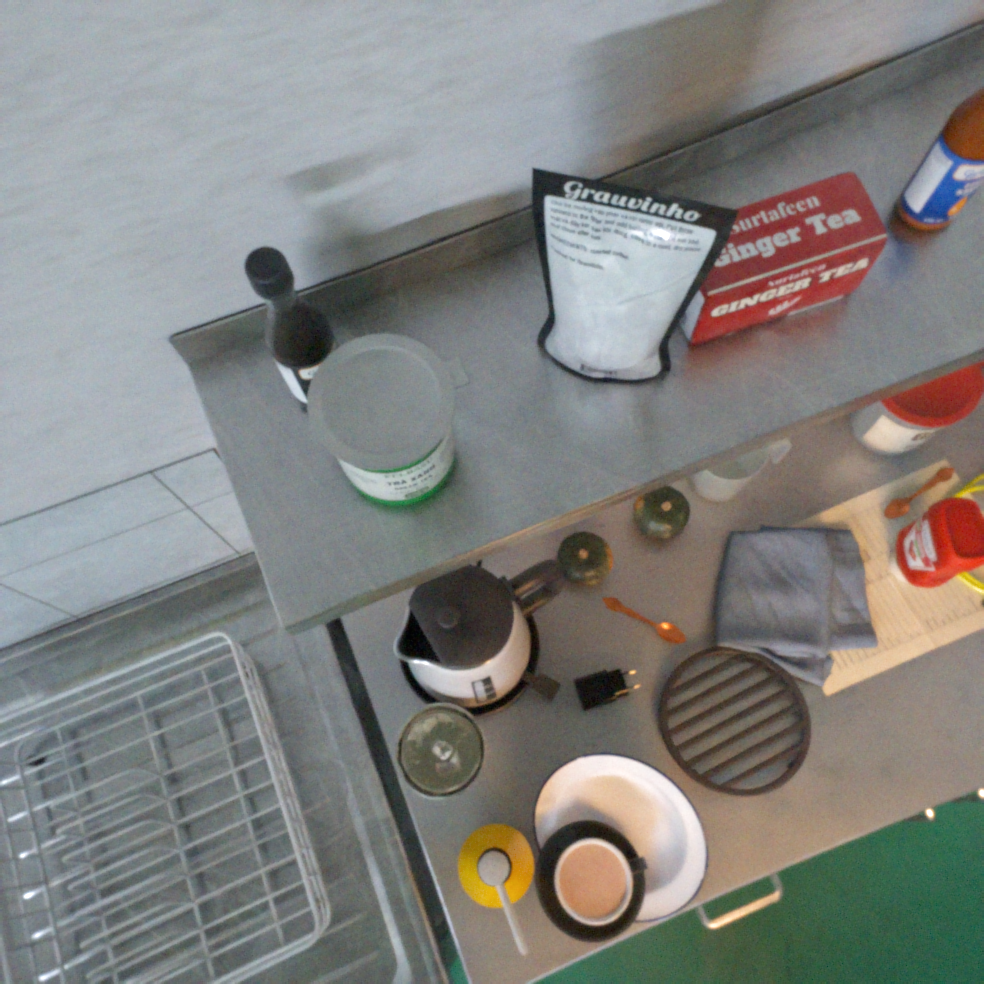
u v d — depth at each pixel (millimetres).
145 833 1229
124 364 785
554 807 1174
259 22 550
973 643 1268
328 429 671
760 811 1211
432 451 690
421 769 1186
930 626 1275
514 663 1153
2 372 740
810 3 724
